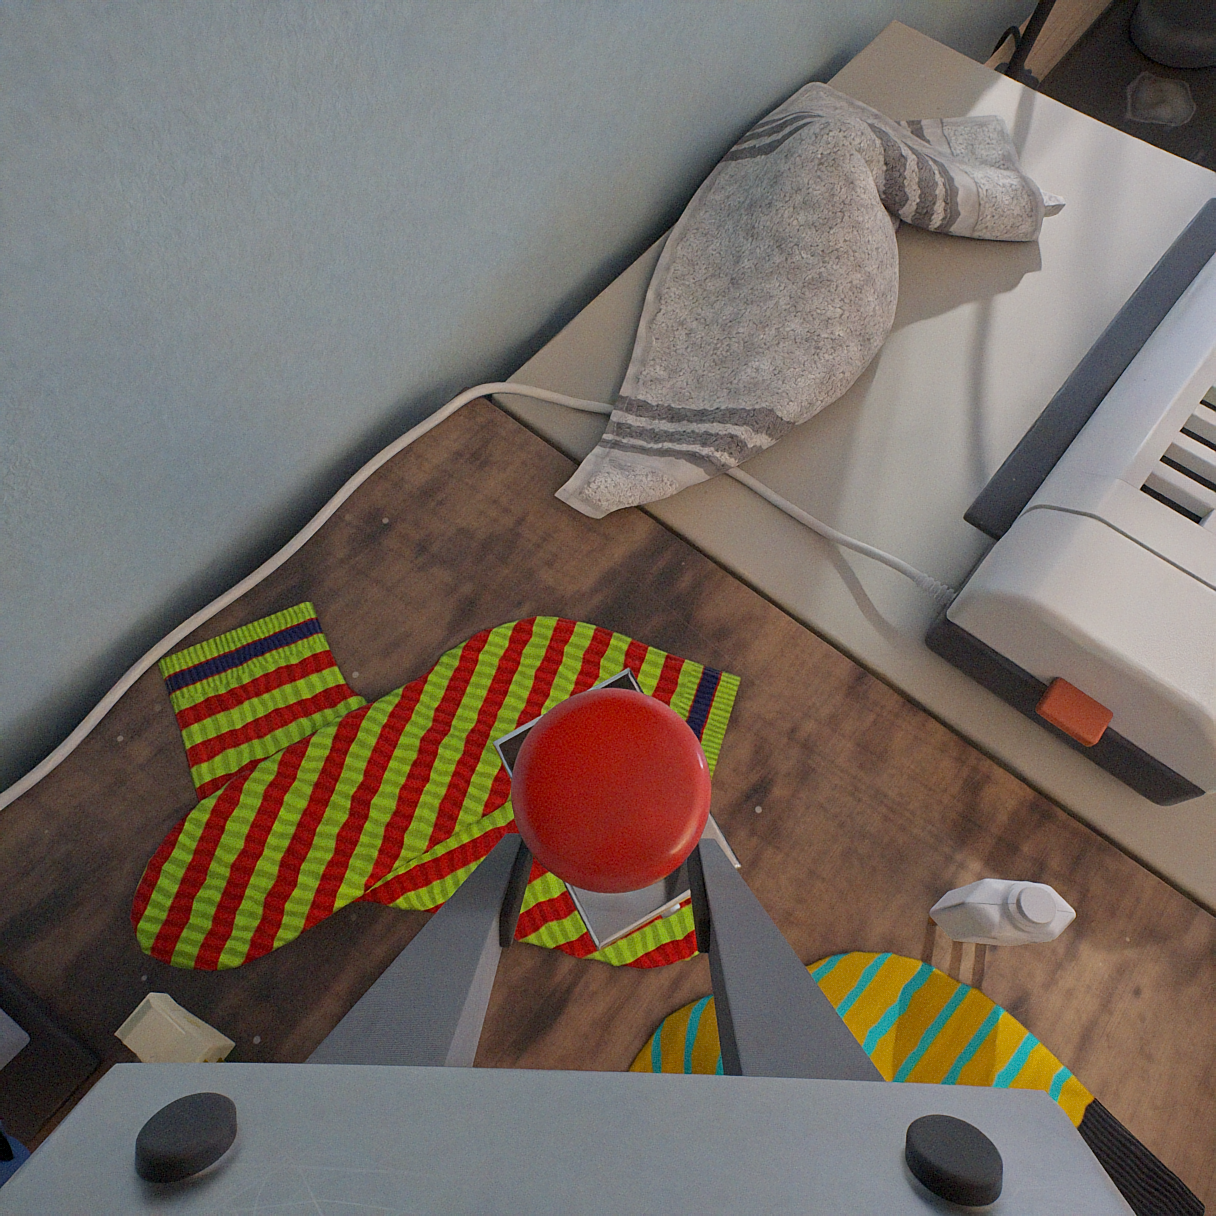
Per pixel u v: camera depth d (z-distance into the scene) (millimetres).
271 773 339
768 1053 111
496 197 392
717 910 149
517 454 411
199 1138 62
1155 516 348
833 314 437
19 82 224
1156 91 703
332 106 294
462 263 401
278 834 331
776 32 508
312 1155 63
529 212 419
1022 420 456
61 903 325
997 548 363
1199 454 361
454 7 311
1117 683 331
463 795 339
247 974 318
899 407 456
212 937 319
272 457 377
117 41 234
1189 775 343
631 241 518
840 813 351
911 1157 62
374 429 424
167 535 355
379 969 321
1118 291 494
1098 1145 308
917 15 668
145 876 327
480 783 341
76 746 346
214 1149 62
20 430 275
